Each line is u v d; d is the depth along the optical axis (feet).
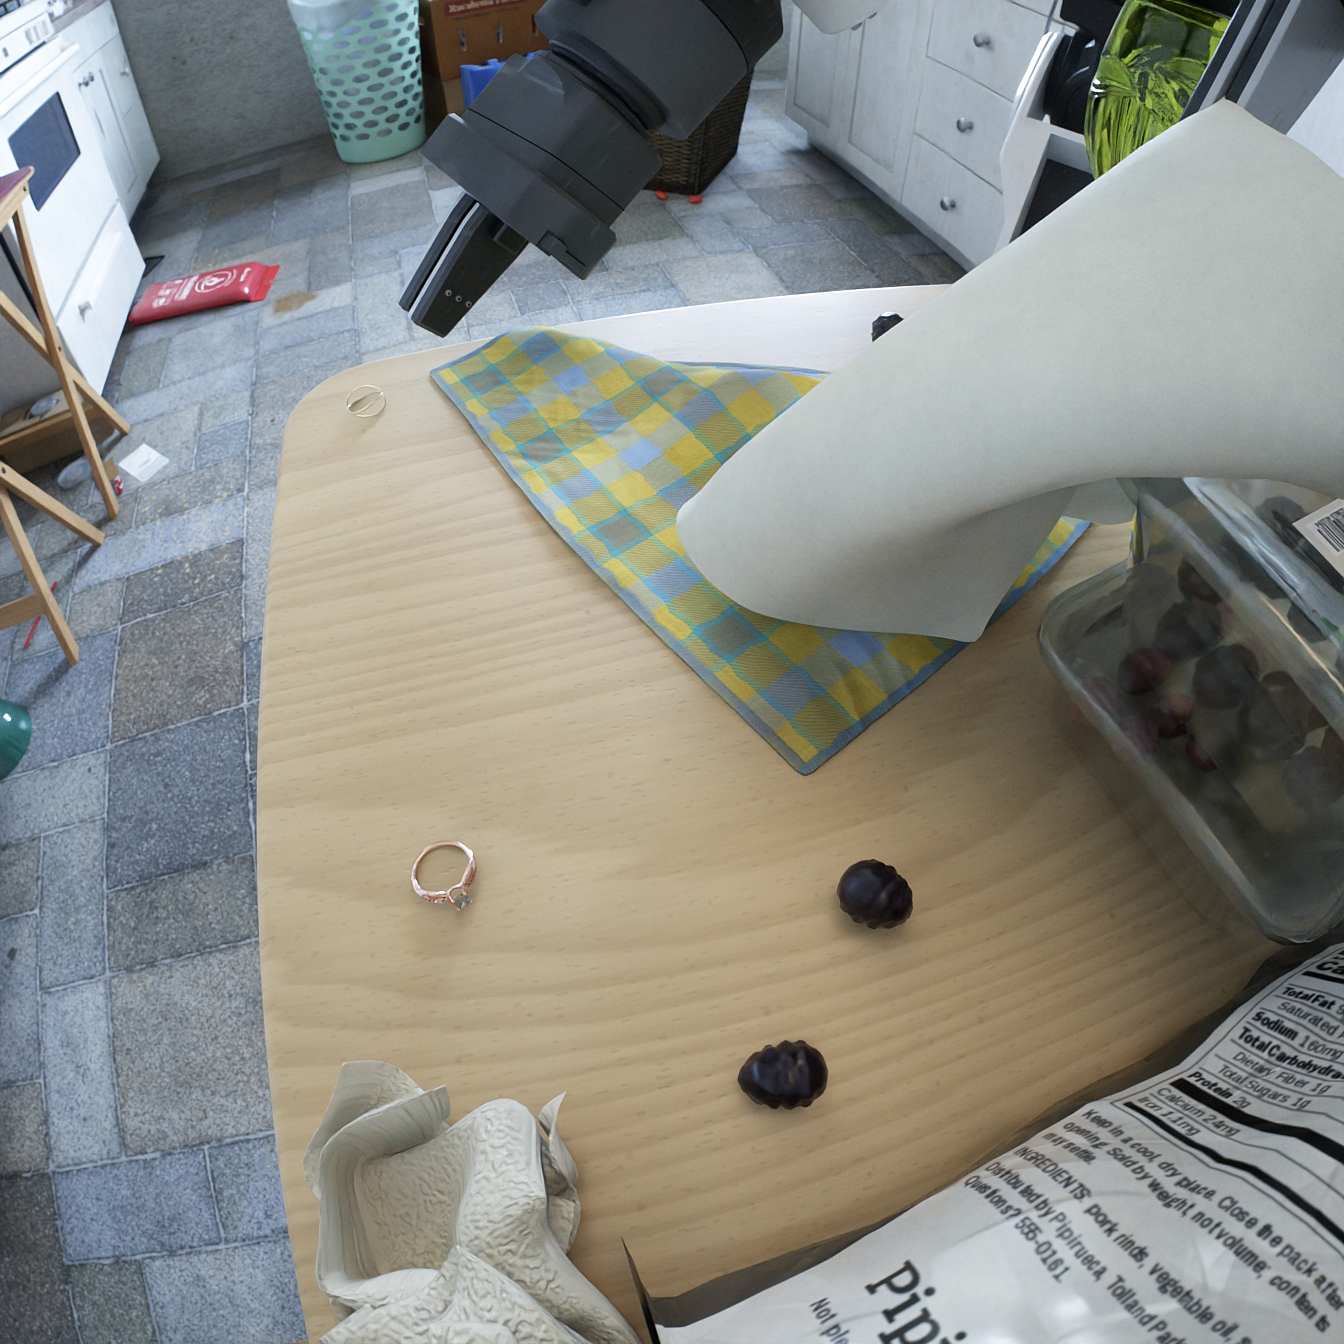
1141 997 0.699
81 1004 2.821
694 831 0.801
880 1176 0.613
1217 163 0.470
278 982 0.691
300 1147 0.604
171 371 5.450
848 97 6.494
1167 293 0.469
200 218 7.194
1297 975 0.606
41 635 3.962
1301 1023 0.542
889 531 0.699
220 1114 2.642
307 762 0.830
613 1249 0.575
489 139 0.972
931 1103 0.649
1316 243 0.400
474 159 0.975
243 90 7.648
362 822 0.793
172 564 4.280
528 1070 0.662
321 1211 0.489
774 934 0.742
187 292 5.954
